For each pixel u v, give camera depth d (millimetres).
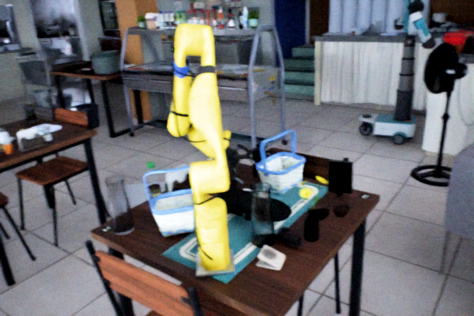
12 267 2597
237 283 1178
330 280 2297
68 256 2673
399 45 4904
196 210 1161
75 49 8469
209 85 1171
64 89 8021
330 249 1304
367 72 5248
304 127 4887
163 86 4321
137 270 1150
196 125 1168
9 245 2841
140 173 3887
